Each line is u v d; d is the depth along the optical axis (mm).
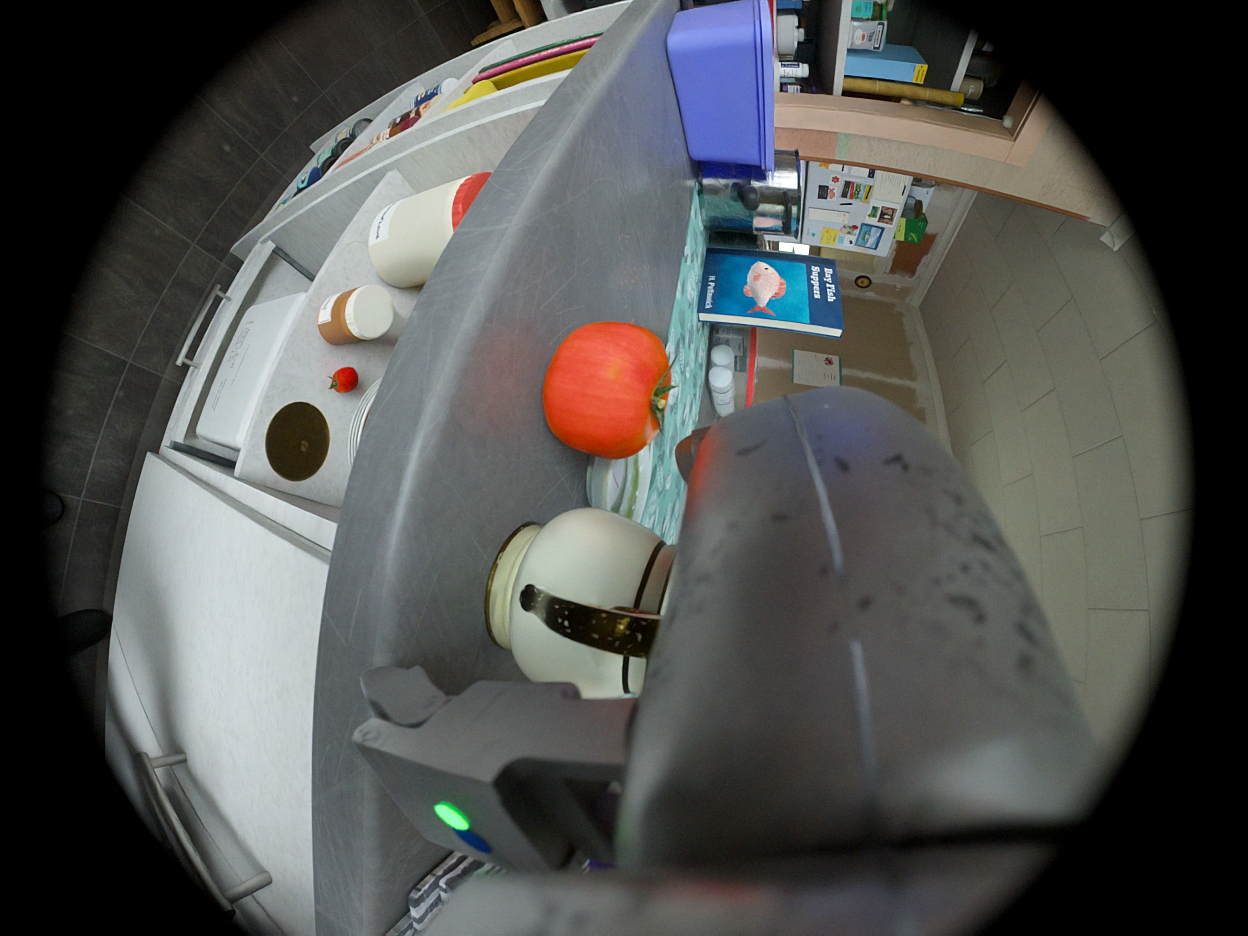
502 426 159
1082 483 974
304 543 186
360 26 504
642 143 249
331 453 374
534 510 195
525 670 149
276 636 158
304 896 115
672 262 390
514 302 150
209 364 404
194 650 190
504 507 169
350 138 489
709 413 875
